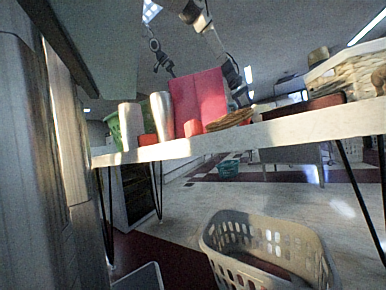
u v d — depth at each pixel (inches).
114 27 11.72
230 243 36.98
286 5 74.56
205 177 113.57
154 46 28.63
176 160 135.20
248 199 63.52
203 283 30.10
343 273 27.07
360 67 13.15
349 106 9.13
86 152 19.71
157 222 58.35
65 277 10.37
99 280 19.31
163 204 75.55
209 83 22.99
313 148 61.52
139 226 57.84
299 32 99.10
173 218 59.16
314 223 41.43
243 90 24.30
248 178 91.83
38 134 9.71
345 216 41.92
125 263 39.62
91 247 19.16
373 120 8.56
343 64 13.88
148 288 22.60
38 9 9.38
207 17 20.24
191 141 16.19
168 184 113.26
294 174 83.70
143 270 26.18
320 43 118.95
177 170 134.93
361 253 30.22
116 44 13.55
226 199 67.59
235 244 36.53
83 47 13.17
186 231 48.85
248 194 68.55
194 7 18.23
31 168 8.85
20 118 8.78
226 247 36.65
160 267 36.14
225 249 36.28
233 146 13.43
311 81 17.79
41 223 8.90
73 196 17.40
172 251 40.83
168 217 60.76
